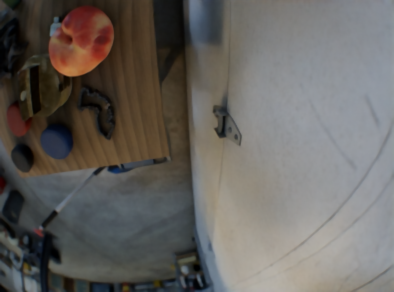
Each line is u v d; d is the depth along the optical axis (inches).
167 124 39.62
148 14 6.94
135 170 45.26
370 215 2.68
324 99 4.46
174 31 27.58
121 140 11.05
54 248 62.66
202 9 14.64
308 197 5.77
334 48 3.42
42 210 44.24
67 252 71.06
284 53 5.84
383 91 2.12
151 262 101.06
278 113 7.25
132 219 59.72
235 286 17.93
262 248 10.13
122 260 89.09
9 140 7.24
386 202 2.11
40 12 3.79
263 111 8.52
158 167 46.89
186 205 62.34
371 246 2.21
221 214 21.23
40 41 5.17
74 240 62.16
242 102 10.83
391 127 2.03
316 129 5.09
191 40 22.42
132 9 6.50
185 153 46.50
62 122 8.79
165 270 125.80
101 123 9.86
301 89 5.46
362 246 2.64
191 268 103.20
